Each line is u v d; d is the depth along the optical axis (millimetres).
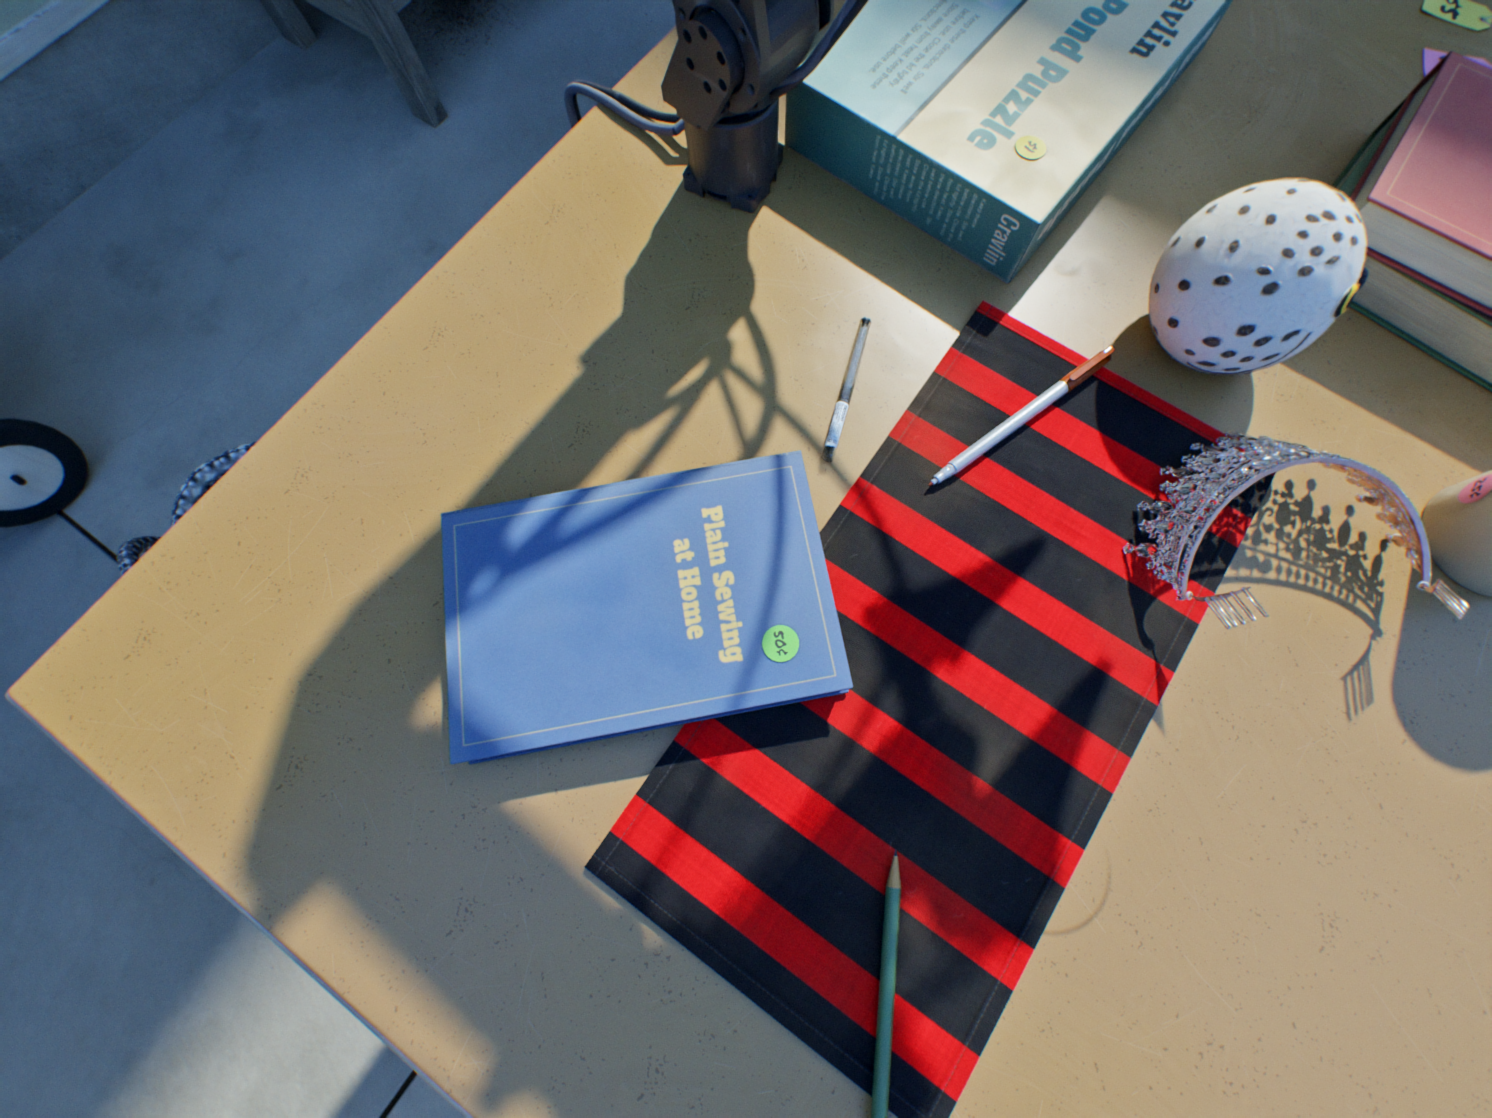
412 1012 302
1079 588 356
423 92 1347
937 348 403
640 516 345
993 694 339
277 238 1329
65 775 1035
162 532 1150
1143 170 443
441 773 332
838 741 332
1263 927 313
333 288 1295
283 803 327
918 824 321
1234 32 479
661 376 397
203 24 1372
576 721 314
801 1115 291
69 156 1313
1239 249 323
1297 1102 293
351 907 314
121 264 1310
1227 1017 302
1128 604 353
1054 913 314
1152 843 323
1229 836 324
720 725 335
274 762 333
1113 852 322
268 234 1332
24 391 1228
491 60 1469
